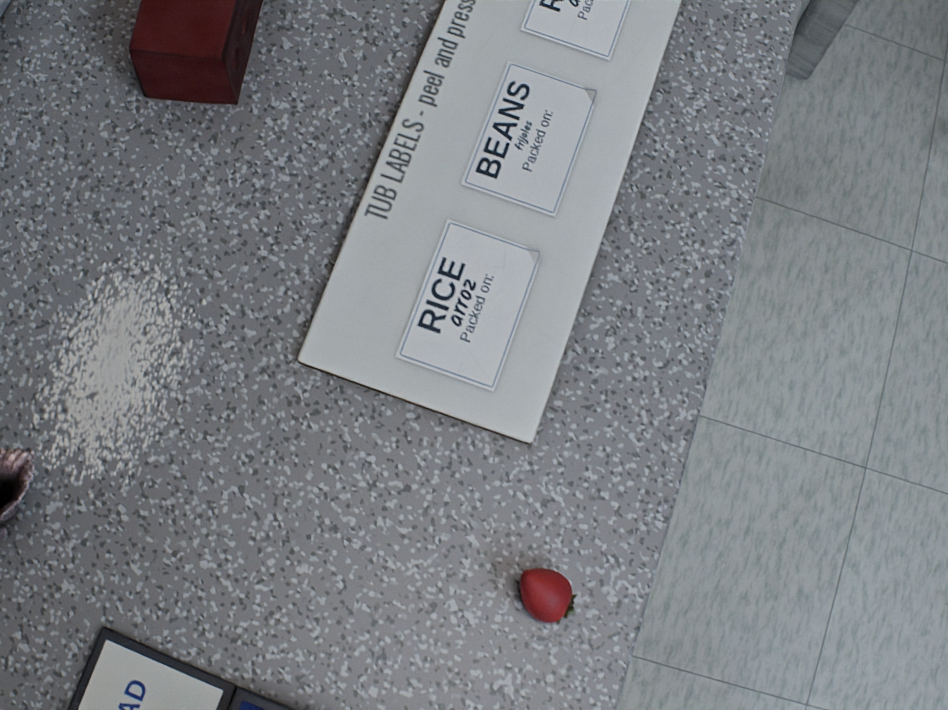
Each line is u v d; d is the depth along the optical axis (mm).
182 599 582
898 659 1494
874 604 1510
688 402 625
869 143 1674
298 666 578
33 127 637
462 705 579
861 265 1626
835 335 1598
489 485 607
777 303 1603
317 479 601
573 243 636
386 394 612
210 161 639
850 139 1673
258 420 607
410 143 643
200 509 593
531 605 573
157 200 632
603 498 609
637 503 610
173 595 582
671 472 615
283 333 619
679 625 1488
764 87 674
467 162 643
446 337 617
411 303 621
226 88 629
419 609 589
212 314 618
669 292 639
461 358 614
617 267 640
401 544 596
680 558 1509
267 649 579
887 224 1644
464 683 582
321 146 646
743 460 1546
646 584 600
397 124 645
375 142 648
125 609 578
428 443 610
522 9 668
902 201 1655
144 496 593
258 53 657
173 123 643
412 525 599
